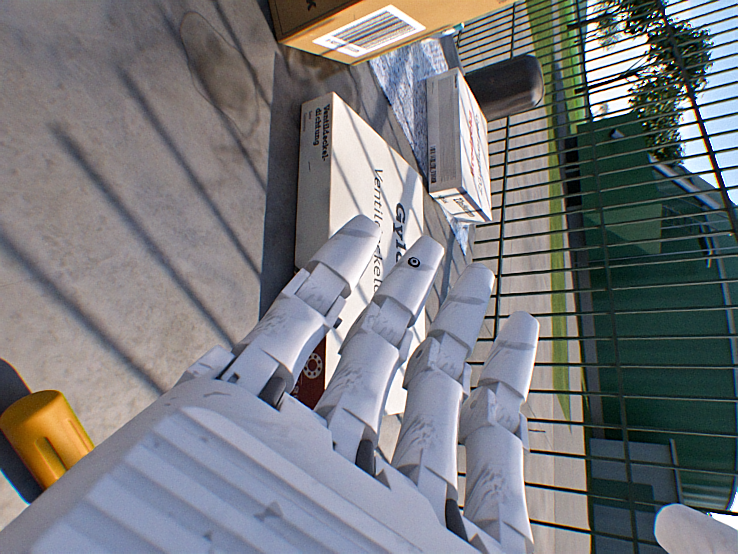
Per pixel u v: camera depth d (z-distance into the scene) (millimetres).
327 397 81
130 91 207
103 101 195
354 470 57
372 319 103
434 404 95
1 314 155
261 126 289
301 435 56
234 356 71
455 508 74
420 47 586
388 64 483
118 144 200
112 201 195
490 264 4492
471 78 727
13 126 163
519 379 117
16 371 157
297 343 82
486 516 82
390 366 95
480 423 104
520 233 6401
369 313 105
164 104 224
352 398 80
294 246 309
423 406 94
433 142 570
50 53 177
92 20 193
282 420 56
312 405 276
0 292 155
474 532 73
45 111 173
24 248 163
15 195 162
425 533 54
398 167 407
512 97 701
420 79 574
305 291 97
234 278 256
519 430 108
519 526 82
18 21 167
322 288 100
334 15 285
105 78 197
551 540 6529
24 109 167
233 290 255
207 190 244
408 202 421
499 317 810
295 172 318
